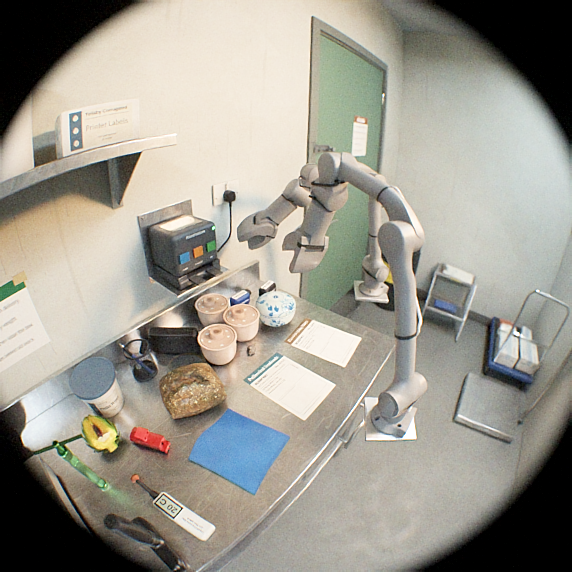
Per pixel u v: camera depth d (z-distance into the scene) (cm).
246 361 82.5
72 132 34.5
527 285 191.5
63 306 58.9
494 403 146.5
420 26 142.0
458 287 243.0
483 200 195.9
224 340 79.1
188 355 83.1
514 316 209.6
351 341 90.8
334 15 95.0
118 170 56.9
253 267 116.4
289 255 141.0
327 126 127.9
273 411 67.7
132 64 48.4
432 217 235.1
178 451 55.1
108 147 37.5
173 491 45.7
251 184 103.0
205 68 66.0
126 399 65.7
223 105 78.1
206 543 36.0
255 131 93.8
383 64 149.9
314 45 93.8
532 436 108.4
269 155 104.5
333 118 129.4
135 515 38.1
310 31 89.7
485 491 98.2
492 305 223.6
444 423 148.7
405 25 149.6
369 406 67.1
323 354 85.7
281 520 103.2
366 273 111.1
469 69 146.7
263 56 79.7
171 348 81.6
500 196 183.4
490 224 199.7
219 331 80.2
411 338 52.3
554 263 164.8
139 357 67.8
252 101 86.4
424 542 81.8
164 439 55.2
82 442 50.4
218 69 69.6
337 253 186.8
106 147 37.2
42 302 53.0
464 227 218.0
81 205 55.6
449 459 124.9
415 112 200.5
